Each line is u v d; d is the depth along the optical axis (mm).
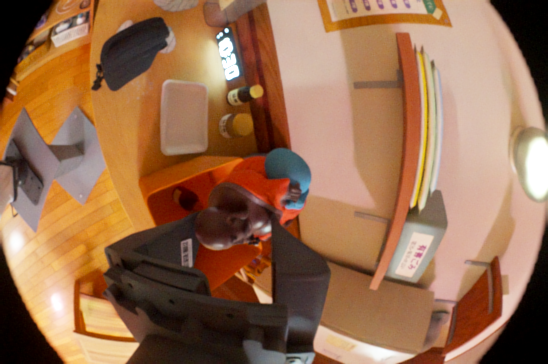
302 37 345
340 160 426
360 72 303
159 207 358
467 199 212
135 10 186
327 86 369
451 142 218
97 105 210
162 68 306
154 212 349
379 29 225
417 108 137
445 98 196
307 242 636
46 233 341
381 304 337
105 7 114
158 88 313
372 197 399
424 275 332
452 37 116
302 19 317
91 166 662
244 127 431
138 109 289
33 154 104
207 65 394
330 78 355
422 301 277
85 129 592
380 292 375
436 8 99
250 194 119
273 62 413
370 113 329
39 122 270
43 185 140
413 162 162
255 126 550
